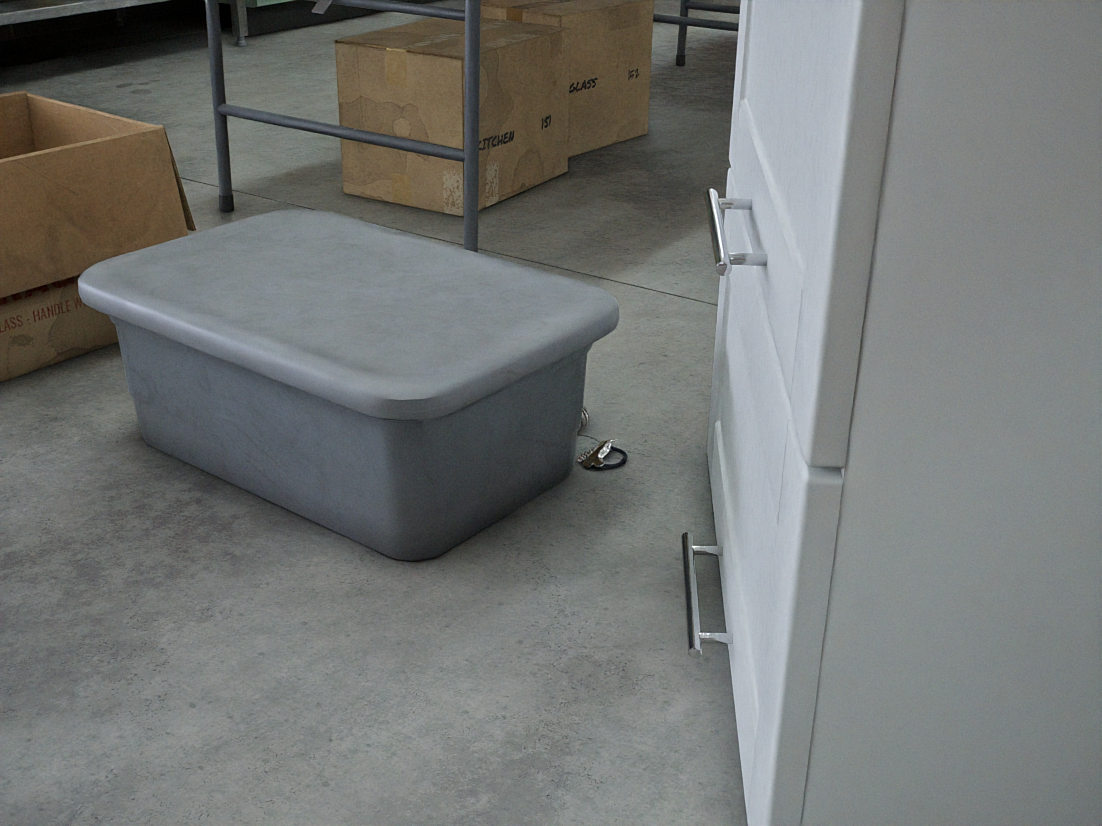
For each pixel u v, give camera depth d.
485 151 2.603
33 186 1.806
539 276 1.621
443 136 2.548
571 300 1.561
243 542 1.486
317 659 1.291
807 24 0.955
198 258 1.677
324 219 1.820
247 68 3.881
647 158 3.023
